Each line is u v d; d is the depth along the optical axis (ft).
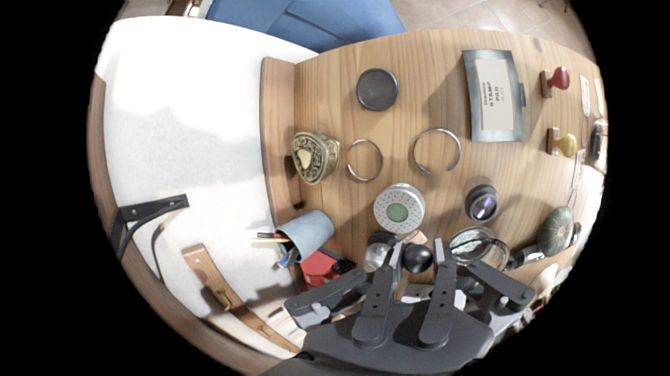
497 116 0.406
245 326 0.437
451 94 0.540
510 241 0.375
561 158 0.232
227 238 0.637
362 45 0.719
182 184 0.469
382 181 0.736
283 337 0.642
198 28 0.447
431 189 0.614
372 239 0.768
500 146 0.442
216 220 0.604
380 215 0.663
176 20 0.312
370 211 0.784
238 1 0.597
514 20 1.389
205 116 0.587
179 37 0.370
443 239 0.581
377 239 0.747
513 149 0.407
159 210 0.316
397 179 0.695
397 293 0.718
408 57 0.613
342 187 0.864
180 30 0.359
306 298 0.192
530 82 0.325
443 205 0.585
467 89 0.491
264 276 0.789
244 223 0.753
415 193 0.600
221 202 0.649
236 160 0.746
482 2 1.723
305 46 1.533
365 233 0.812
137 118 0.253
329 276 0.763
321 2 0.988
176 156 0.454
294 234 0.719
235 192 0.729
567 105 0.190
